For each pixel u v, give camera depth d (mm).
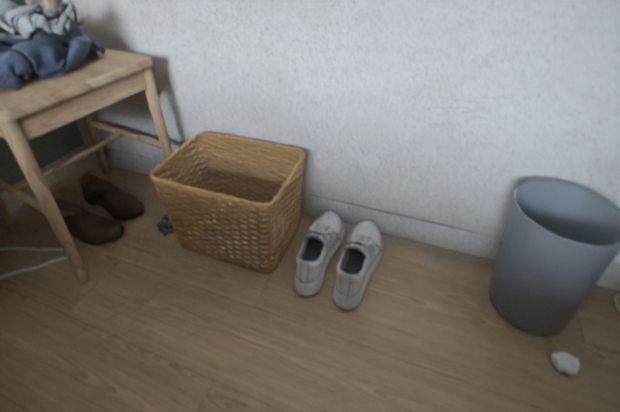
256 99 1055
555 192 838
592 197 791
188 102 1160
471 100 833
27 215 1238
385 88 895
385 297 929
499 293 862
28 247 1112
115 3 1075
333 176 1089
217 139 1145
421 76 848
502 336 834
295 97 1003
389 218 1087
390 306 907
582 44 704
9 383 777
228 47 1004
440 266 1007
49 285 990
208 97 1119
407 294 934
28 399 749
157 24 1055
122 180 1396
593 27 685
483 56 779
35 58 842
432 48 809
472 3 738
